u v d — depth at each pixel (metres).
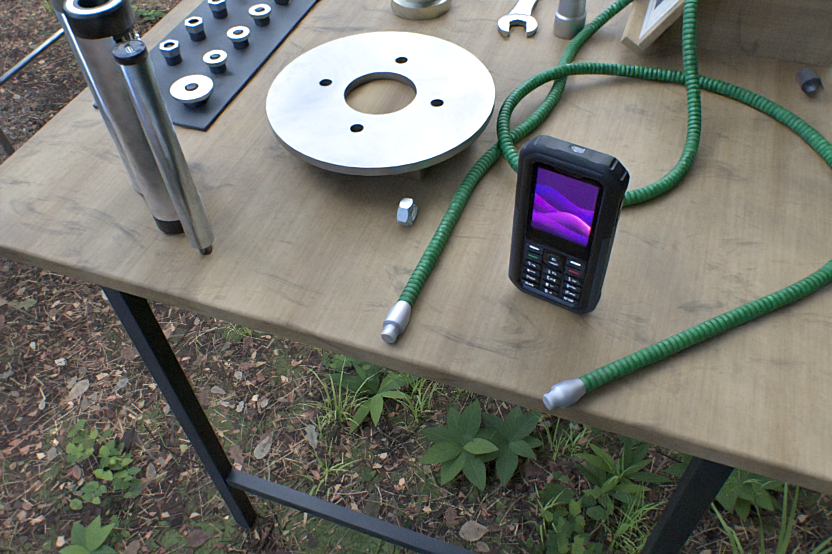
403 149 0.546
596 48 0.693
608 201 0.397
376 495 1.198
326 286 0.509
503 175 0.578
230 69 0.689
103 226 0.559
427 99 0.586
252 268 0.523
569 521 1.122
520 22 0.722
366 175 0.540
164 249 0.540
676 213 0.541
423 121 0.567
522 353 0.464
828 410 0.428
